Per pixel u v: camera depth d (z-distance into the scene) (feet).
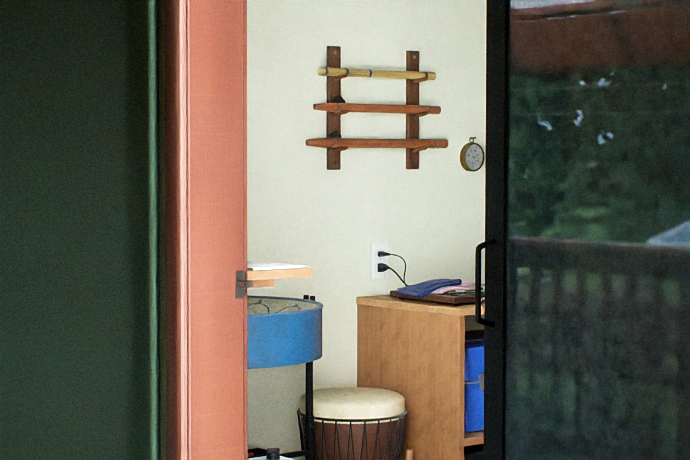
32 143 10.458
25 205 10.444
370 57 15.924
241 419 11.126
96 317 10.812
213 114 10.875
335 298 15.768
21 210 10.428
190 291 10.816
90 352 10.794
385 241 16.145
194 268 10.829
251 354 12.859
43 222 10.532
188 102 10.752
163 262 11.076
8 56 10.325
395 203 16.208
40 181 10.506
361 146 15.707
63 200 10.618
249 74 15.007
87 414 10.799
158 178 11.077
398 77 15.992
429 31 16.402
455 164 16.706
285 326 13.024
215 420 10.989
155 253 11.086
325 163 15.620
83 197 10.712
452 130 16.659
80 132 10.678
